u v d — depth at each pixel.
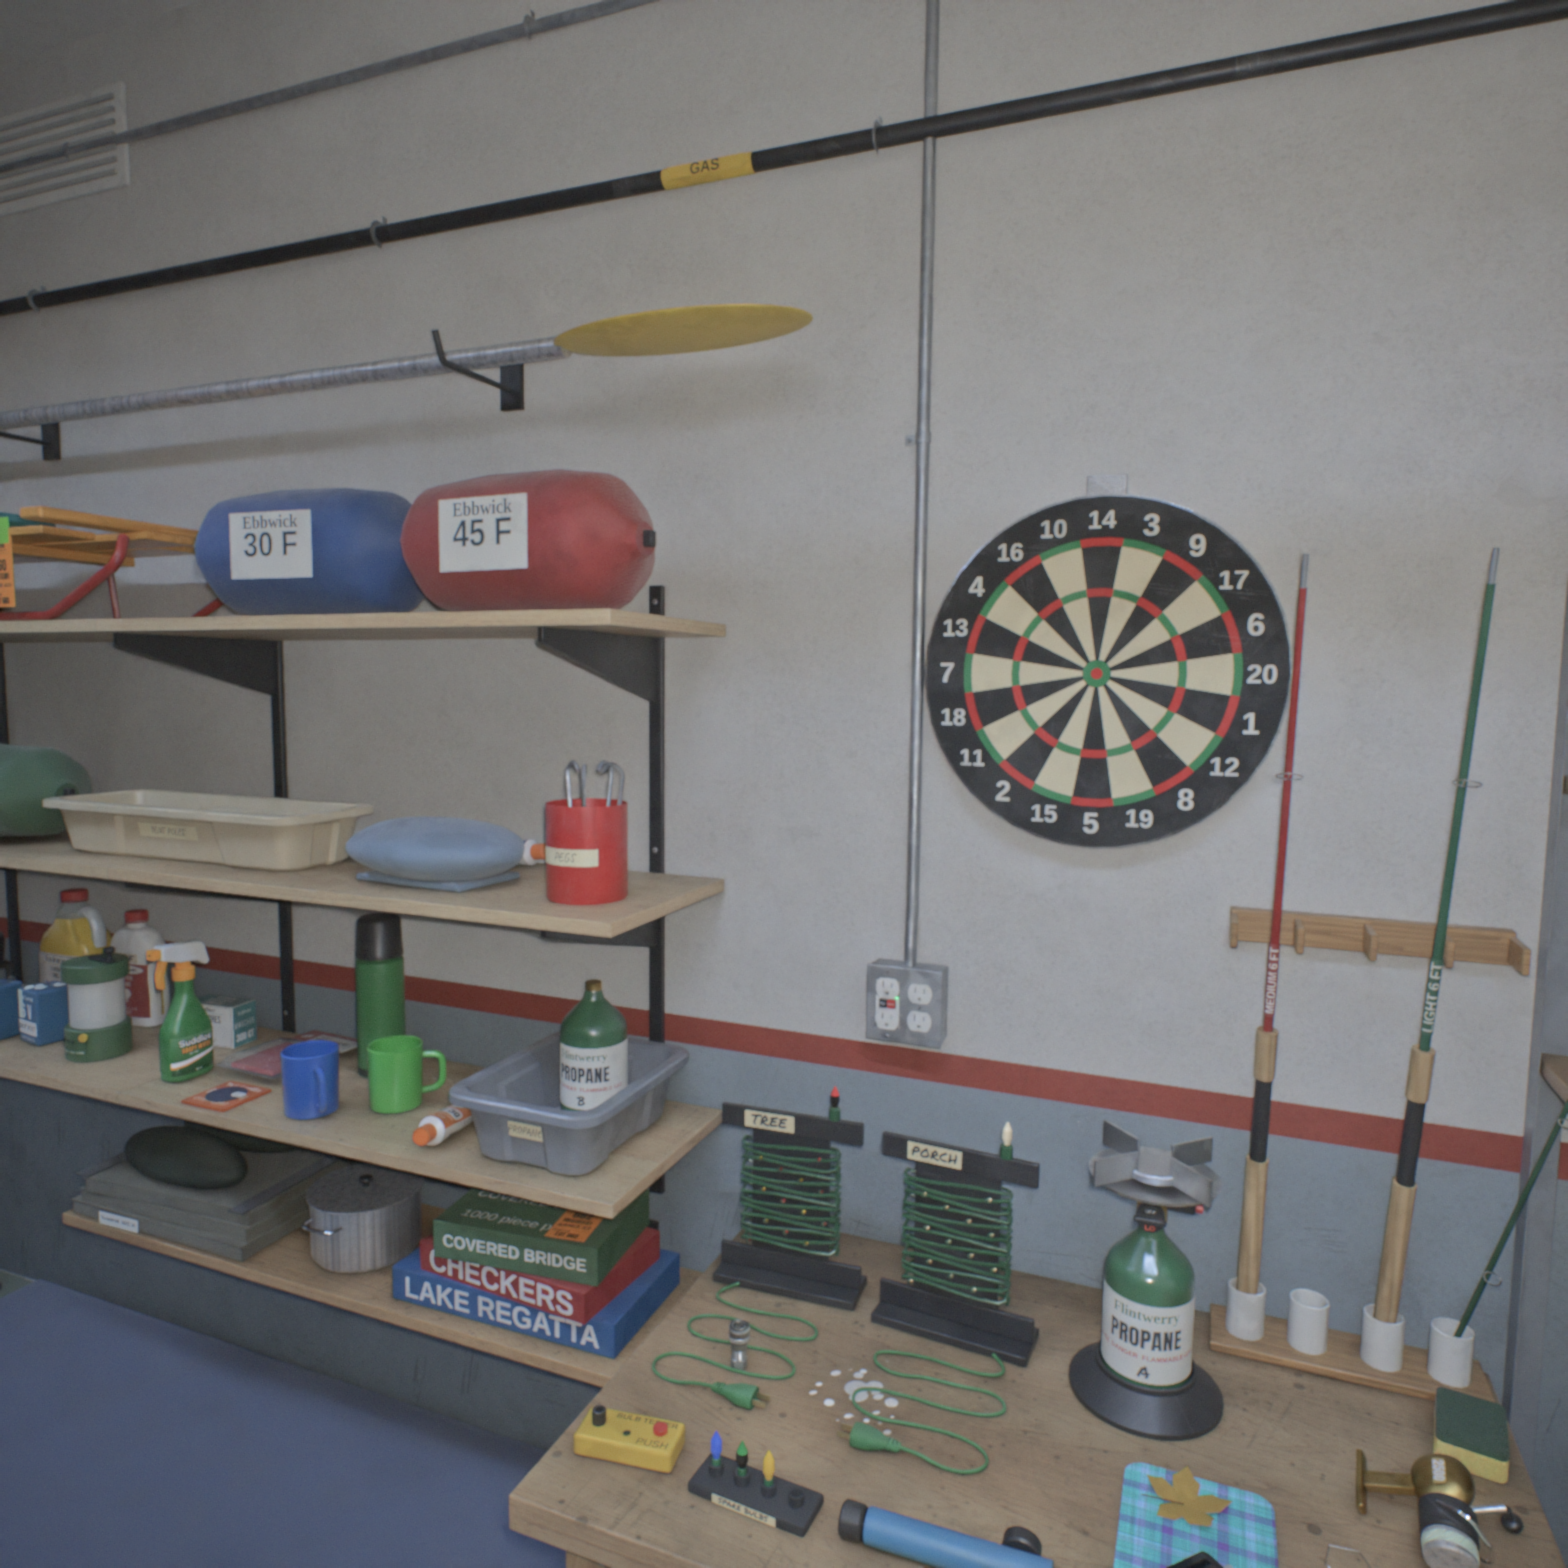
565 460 1.653
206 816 1.605
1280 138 1.247
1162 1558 0.988
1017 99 1.332
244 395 1.742
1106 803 1.346
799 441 1.504
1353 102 1.216
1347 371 1.240
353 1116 1.586
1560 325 1.159
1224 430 1.295
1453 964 1.175
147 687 2.052
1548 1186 1.225
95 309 2.021
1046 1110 1.448
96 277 2.013
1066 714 1.356
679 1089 1.668
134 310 1.982
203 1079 1.726
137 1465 1.719
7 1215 2.361
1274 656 1.259
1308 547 1.271
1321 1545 1.008
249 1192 1.753
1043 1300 1.405
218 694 1.981
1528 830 1.209
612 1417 1.138
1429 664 1.233
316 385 1.681
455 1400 1.900
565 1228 1.497
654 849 1.634
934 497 1.437
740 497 1.546
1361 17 1.206
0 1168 2.356
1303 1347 1.281
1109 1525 1.029
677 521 1.588
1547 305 1.162
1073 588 1.340
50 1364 1.969
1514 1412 1.257
